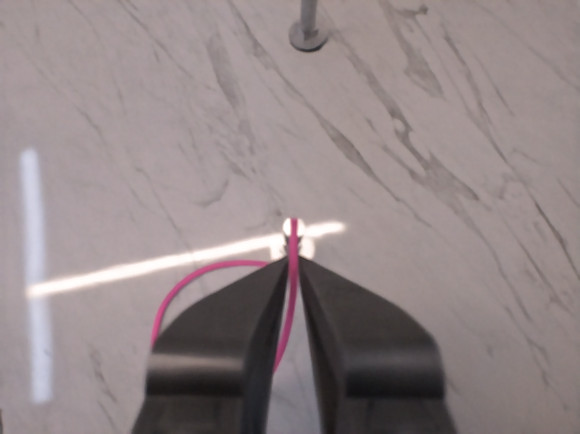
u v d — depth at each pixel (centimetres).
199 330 7.5
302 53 24.0
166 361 6.9
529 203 21.6
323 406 9.7
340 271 20.6
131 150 22.4
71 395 19.1
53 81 23.5
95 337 19.8
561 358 19.6
